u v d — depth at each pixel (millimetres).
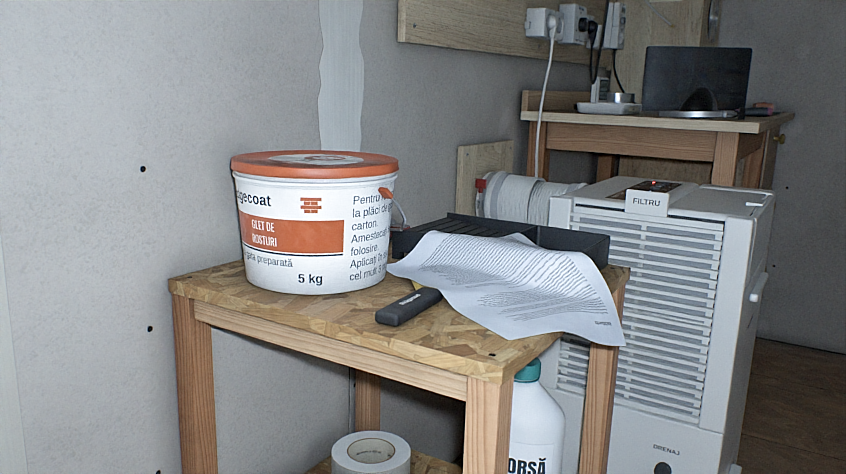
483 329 699
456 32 1336
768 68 2374
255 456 1035
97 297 770
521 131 1716
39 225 701
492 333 688
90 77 726
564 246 995
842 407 1998
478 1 1394
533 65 1723
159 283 840
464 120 1452
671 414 1138
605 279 895
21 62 663
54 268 721
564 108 1874
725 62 1882
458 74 1403
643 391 1175
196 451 881
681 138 1514
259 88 937
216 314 822
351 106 1115
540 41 1694
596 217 1150
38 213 698
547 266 836
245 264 839
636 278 1131
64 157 714
